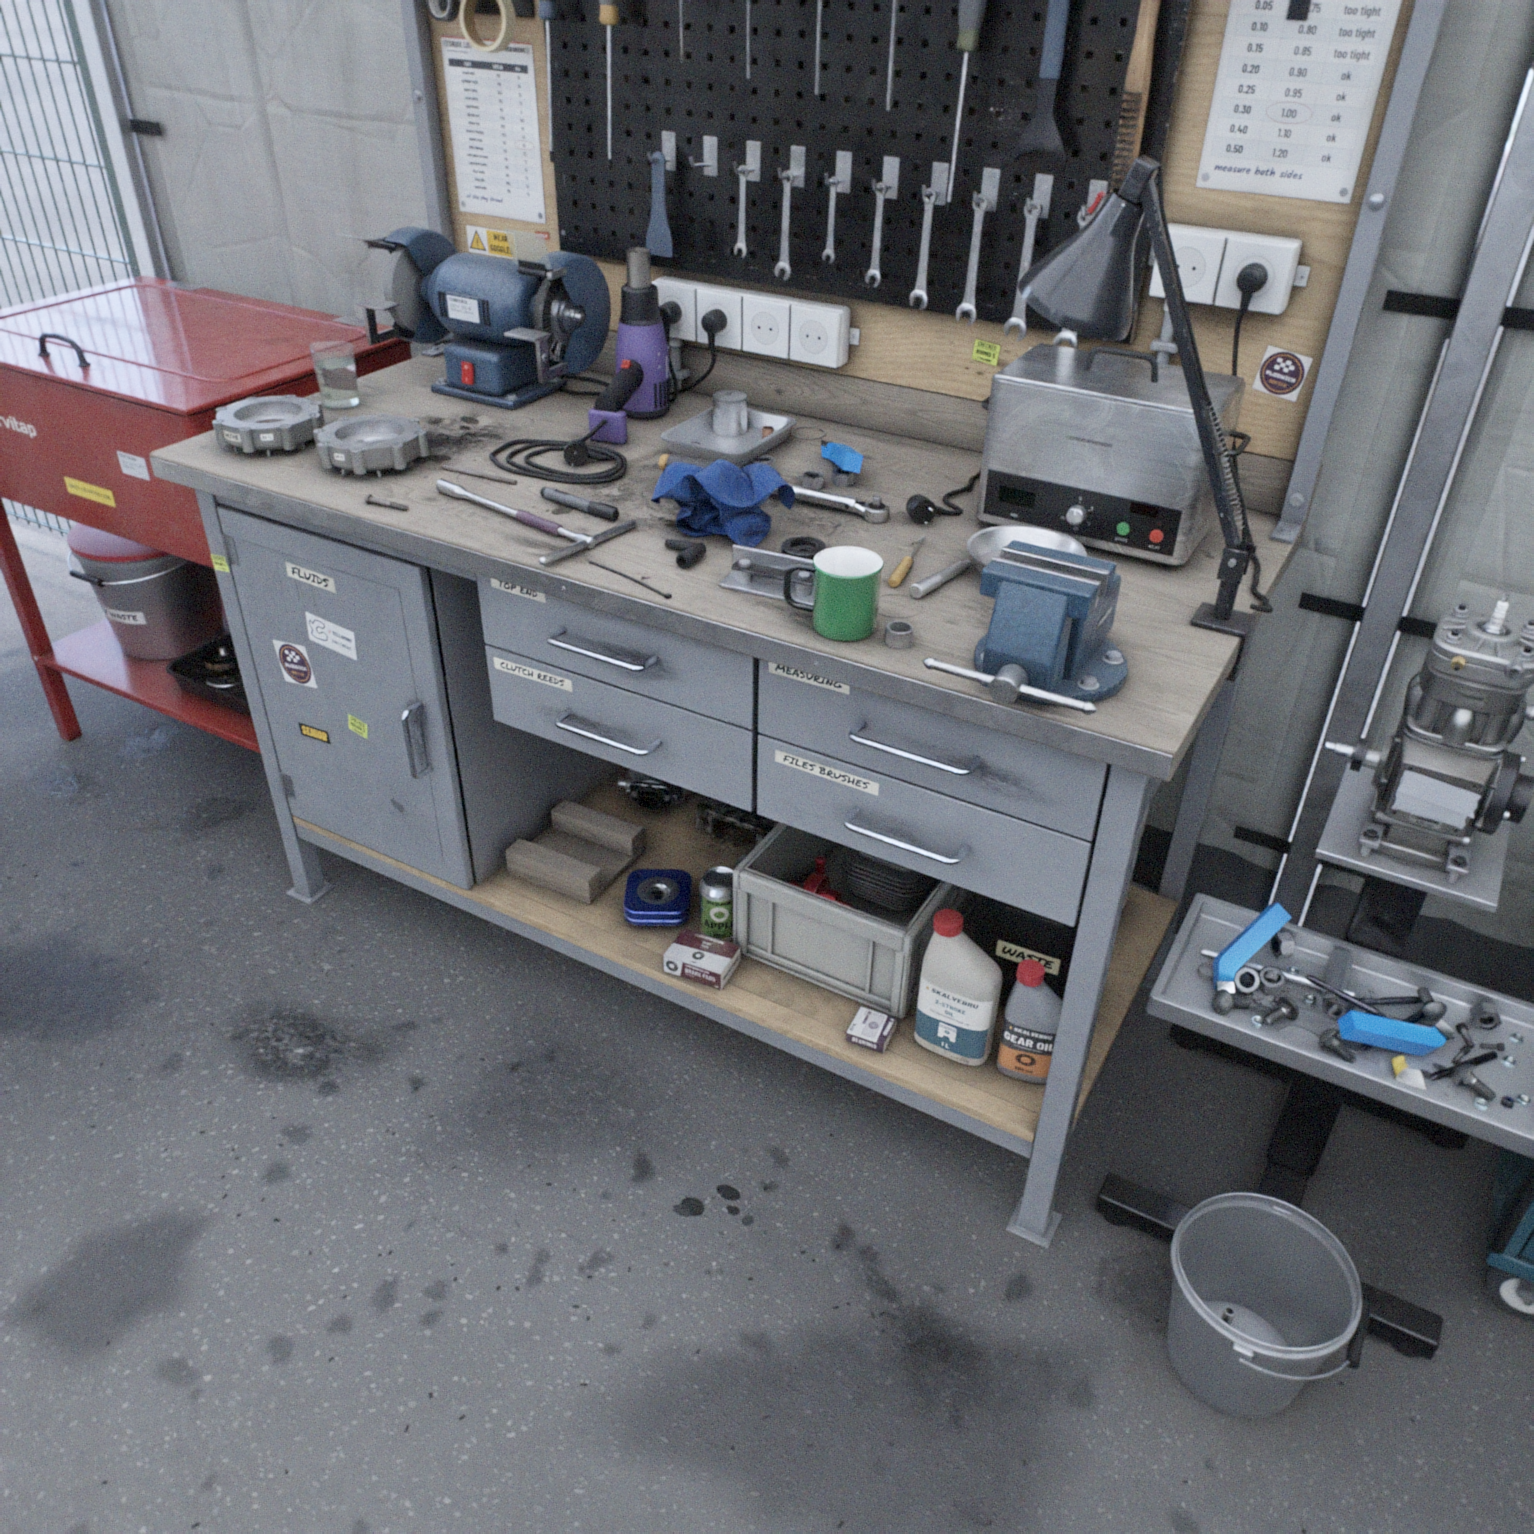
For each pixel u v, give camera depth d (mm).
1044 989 1743
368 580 1867
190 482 1899
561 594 1624
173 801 2669
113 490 2257
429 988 2231
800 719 1581
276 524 1915
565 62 1989
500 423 2052
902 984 1867
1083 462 1624
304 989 2223
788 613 1529
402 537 1723
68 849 2530
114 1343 1679
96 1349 1672
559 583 1617
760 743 1635
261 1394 1626
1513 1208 1597
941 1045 1843
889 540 1708
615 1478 1549
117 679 2651
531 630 1746
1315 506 1846
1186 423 1536
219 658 2586
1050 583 1270
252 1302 1731
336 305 2621
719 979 1947
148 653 2706
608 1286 1761
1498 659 1371
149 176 2686
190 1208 1852
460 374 2124
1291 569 1906
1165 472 1578
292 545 1918
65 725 2822
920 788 1540
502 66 2067
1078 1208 1881
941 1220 1860
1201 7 1551
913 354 1957
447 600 1870
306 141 2449
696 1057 2111
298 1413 1607
